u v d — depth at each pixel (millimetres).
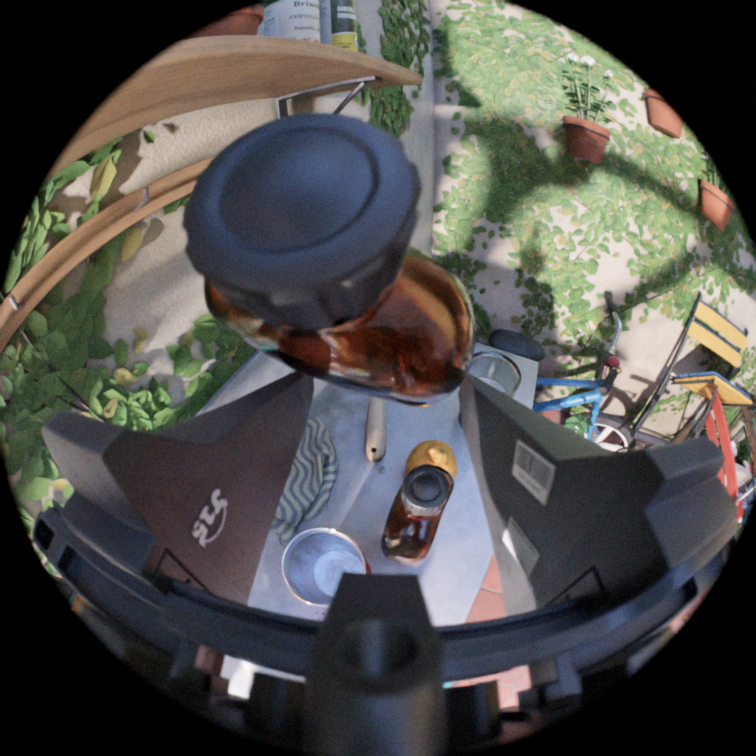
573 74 393
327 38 191
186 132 201
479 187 892
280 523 339
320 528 262
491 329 1317
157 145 178
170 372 324
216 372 397
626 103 359
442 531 348
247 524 60
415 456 366
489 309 1250
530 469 56
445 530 349
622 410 1200
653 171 482
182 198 250
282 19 116
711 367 728
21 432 110
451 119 742
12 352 94
